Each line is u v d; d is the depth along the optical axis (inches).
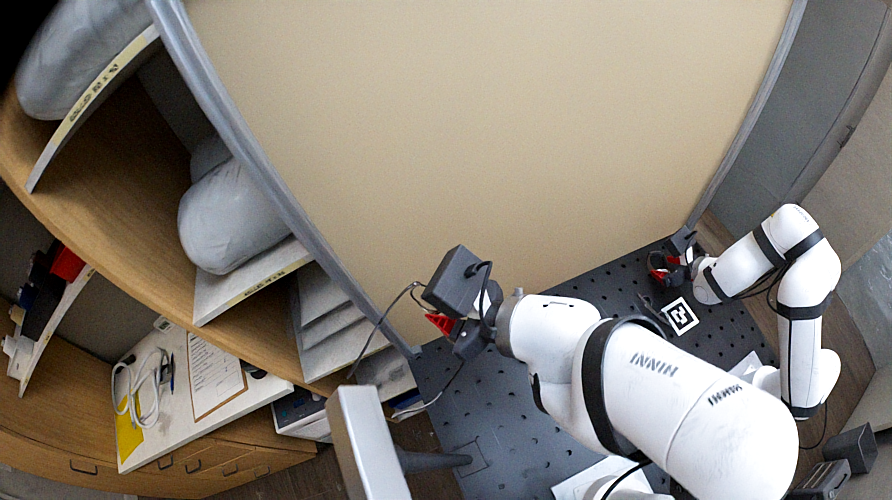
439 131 12.03
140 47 3.33
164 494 35.45
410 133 11.53
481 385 27.23
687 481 6.07
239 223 12.62
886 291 60.89
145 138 11.27
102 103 6.12
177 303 13.66
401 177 13.26
